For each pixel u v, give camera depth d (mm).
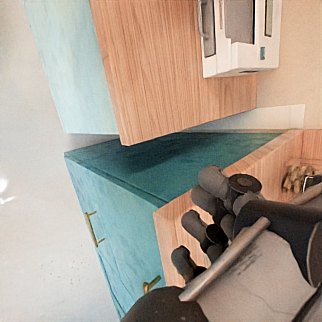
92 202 652
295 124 543
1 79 741
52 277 991
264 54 395
